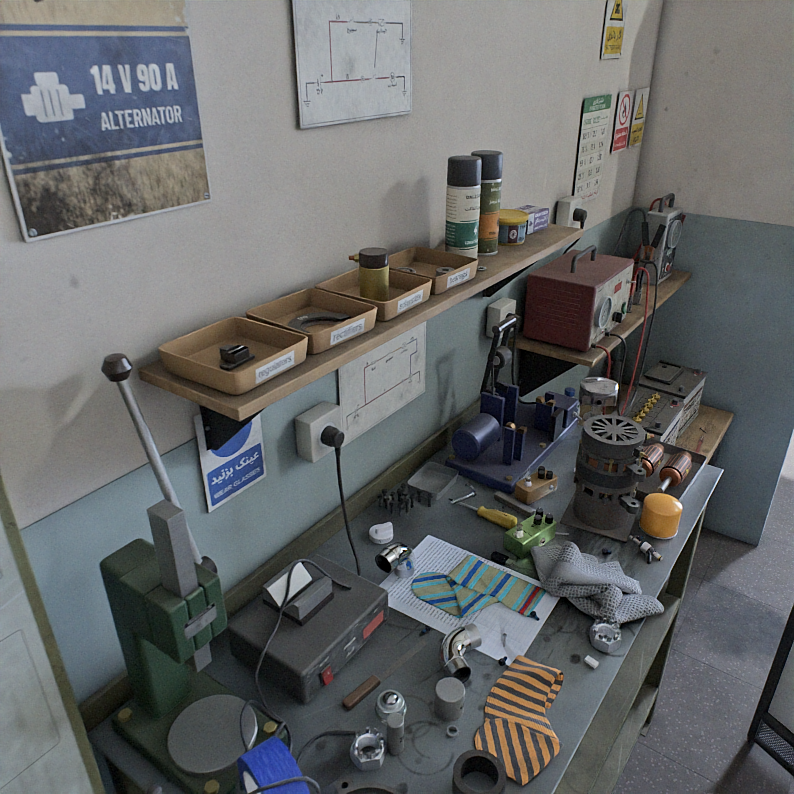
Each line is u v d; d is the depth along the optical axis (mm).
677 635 2317
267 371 884
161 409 991
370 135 1206
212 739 963
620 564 1344
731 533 2765
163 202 895
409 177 1334
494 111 1529
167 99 860
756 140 2201
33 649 730
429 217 1429
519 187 1728
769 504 2628
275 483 1247
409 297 1111
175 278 950
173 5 833
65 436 877
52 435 862
